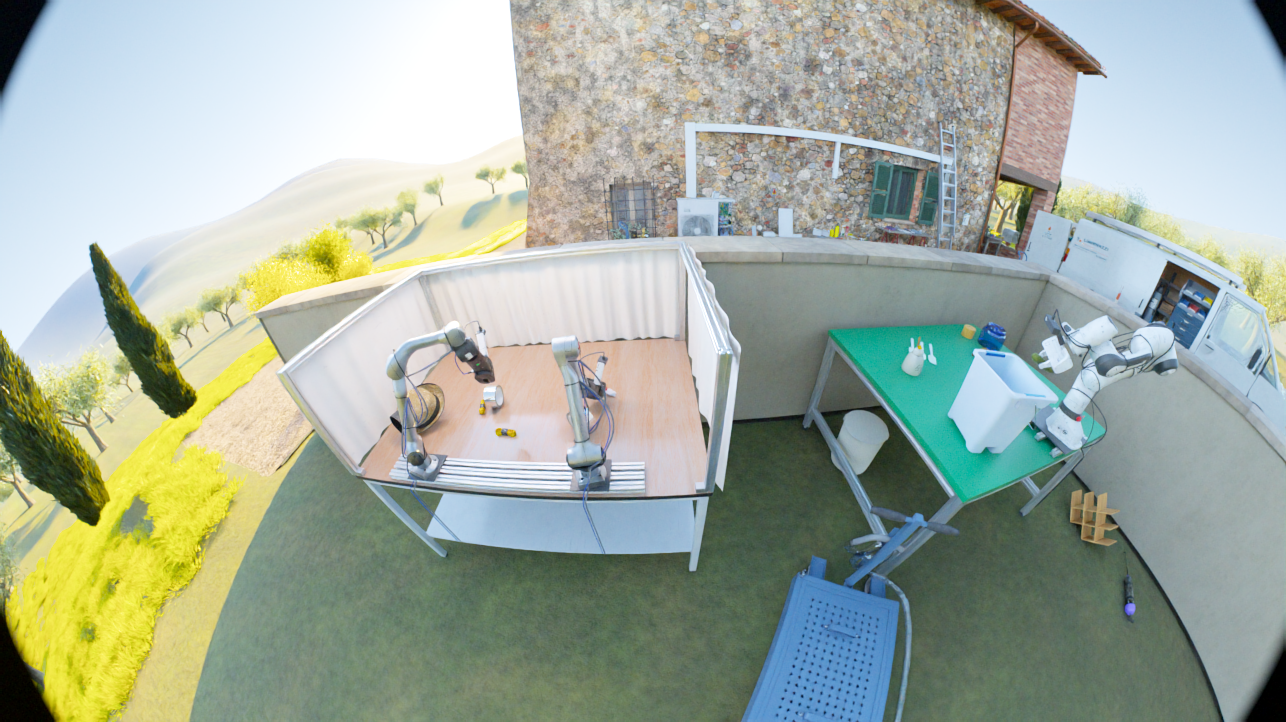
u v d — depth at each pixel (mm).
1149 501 677
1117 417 1046
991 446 904
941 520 914
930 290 1781
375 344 1240
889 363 1502
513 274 1622
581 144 4779
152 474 1276
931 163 4650
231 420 2326
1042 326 1760
